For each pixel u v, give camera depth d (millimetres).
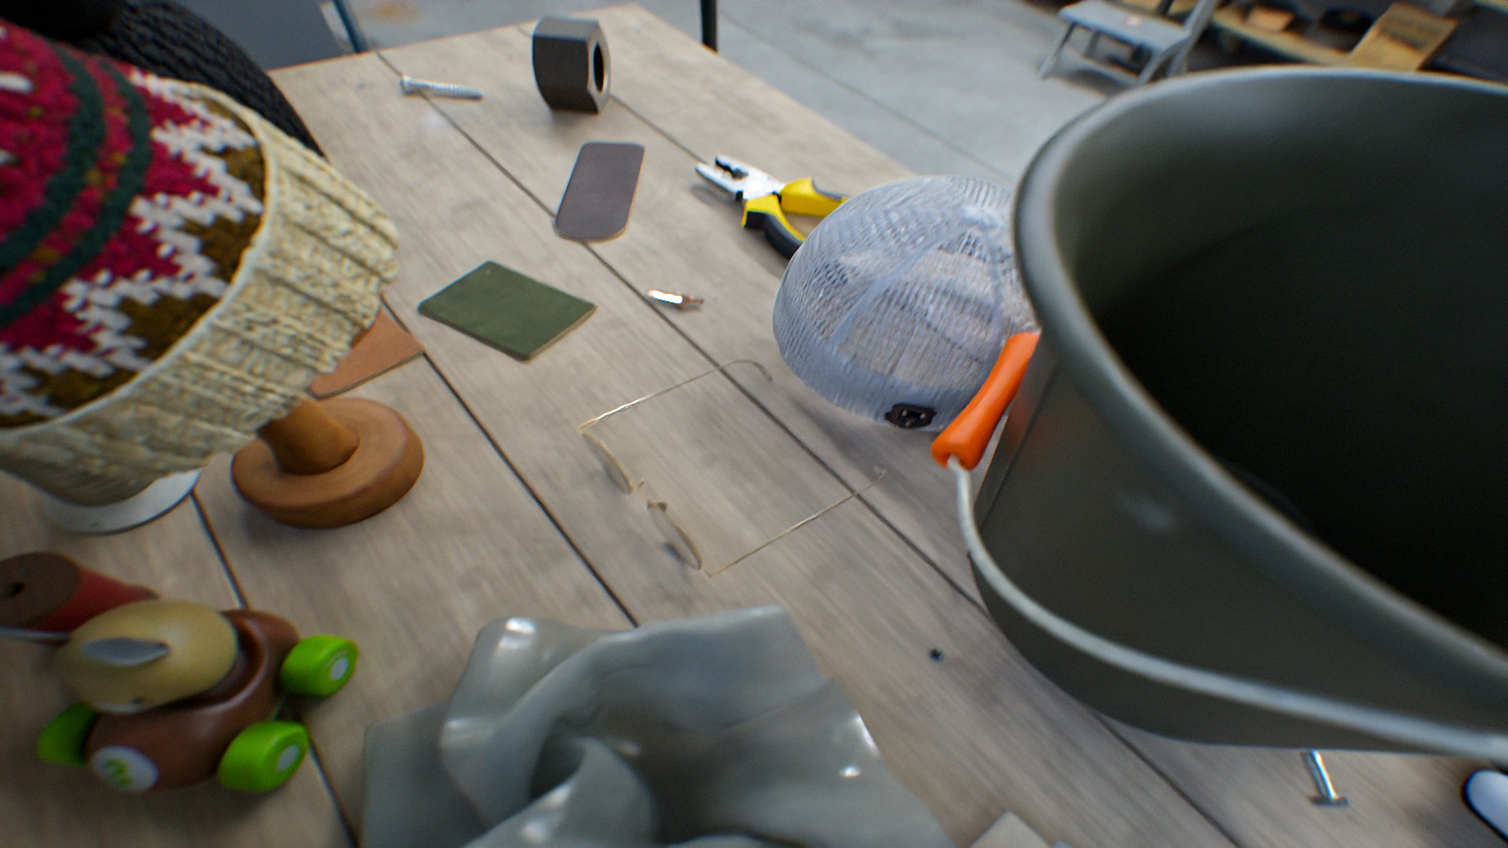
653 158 612
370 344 451
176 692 261
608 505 393
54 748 276
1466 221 297
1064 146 224
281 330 236
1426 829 316
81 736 279
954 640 358
